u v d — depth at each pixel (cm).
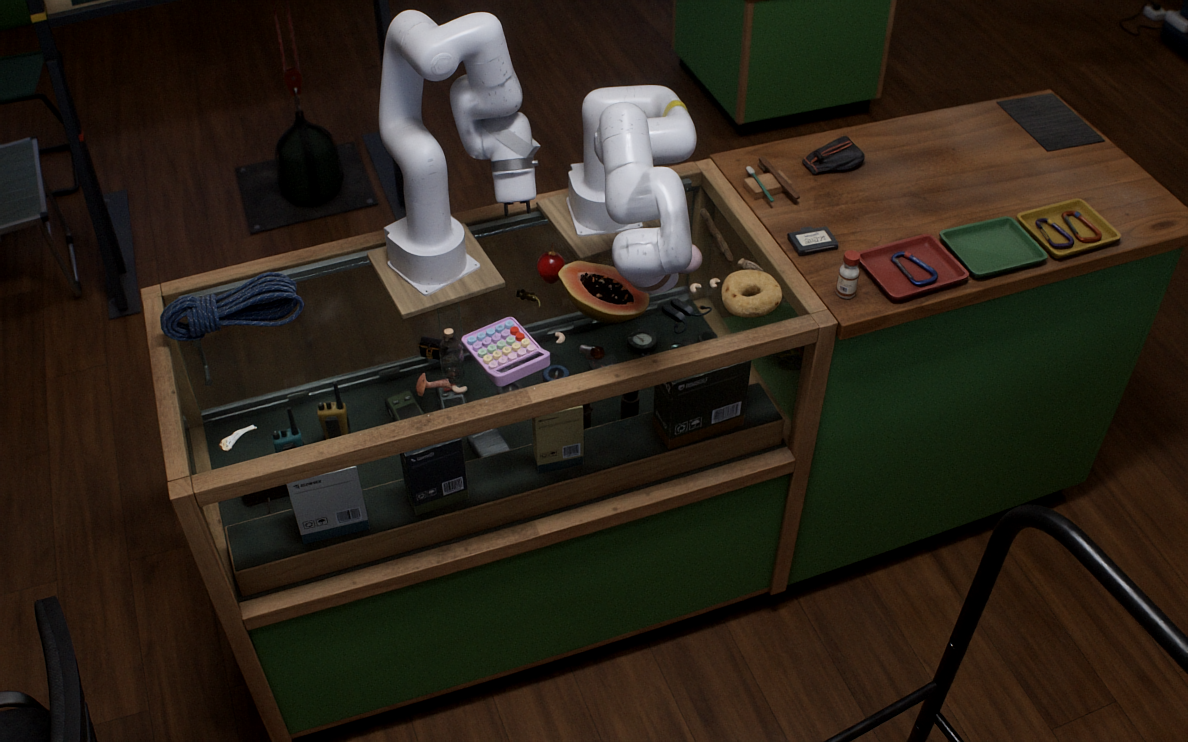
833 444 243.0
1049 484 290.6
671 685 266.1
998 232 234.2
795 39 399.1
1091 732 255.3
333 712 244.6
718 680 267.0
